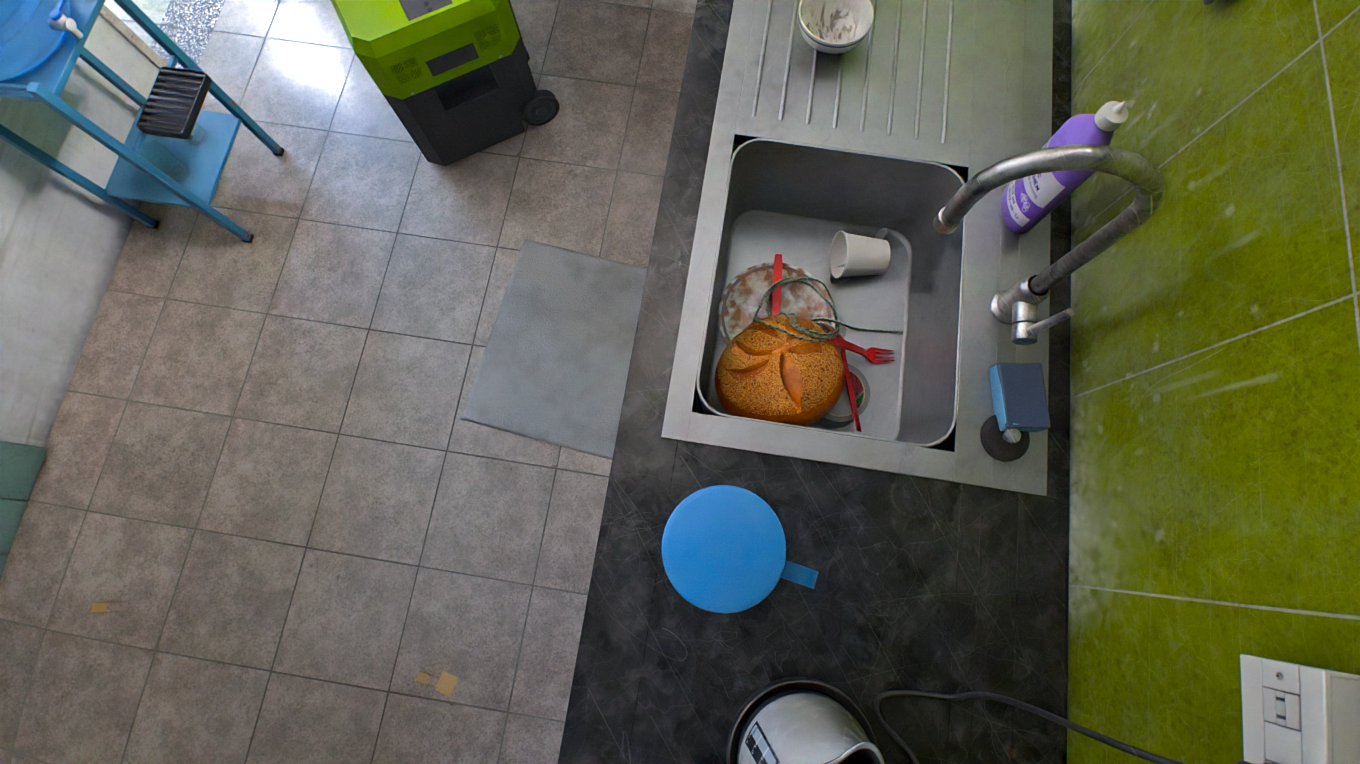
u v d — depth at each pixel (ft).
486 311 5.752
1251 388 1.888
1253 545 1.802
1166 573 2.110
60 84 4.045
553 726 4.923
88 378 5.570
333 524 5.282
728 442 2.755
